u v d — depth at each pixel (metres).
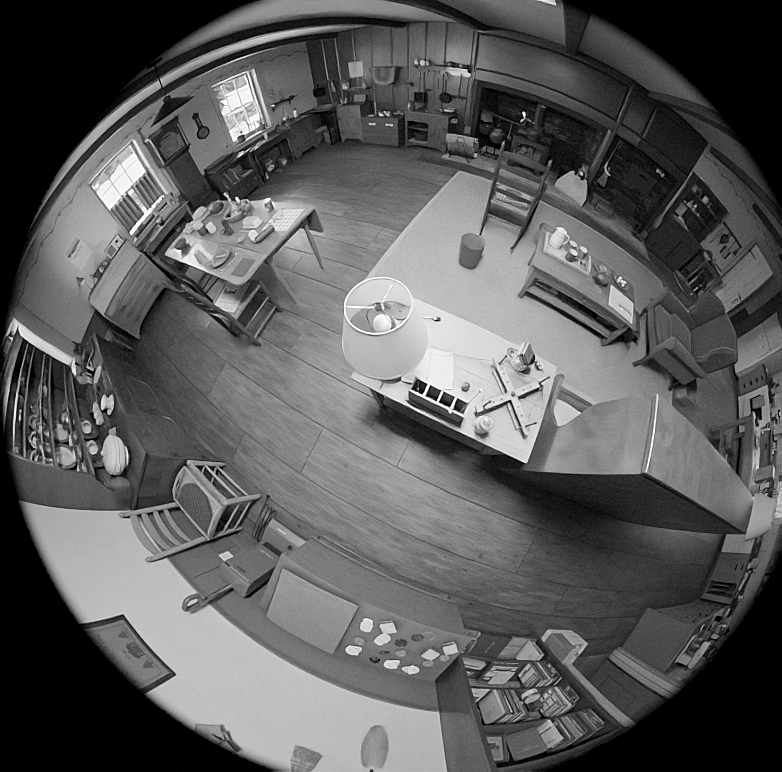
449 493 1.641
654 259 2.503
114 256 1.262
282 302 2.107
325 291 2.131
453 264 2.209
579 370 1.900
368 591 1.073
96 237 0.871
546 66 0.978
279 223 1.449
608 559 1.386
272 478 1.654
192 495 1.151
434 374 1.127
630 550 1.381
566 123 1.962
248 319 2.064
